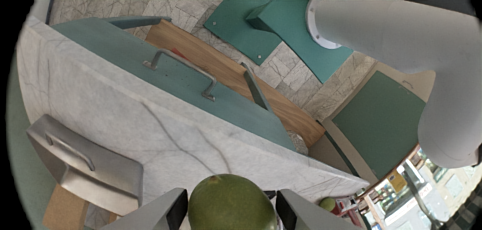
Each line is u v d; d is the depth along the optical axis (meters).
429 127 0.077
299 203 0.068
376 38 0.110
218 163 0.185
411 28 0.061
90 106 0.093
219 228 0.056
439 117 0.060
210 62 0.699
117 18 0.222
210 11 0.671
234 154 0.180
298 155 0.258
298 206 0.064
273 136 0.277
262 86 0.848
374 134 0.922
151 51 0.201
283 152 0.226
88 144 0.108
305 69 1.028
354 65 1.078
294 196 0.077
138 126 0.125
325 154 1.239
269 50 0.881
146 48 0.195
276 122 0.353
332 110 1.366
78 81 0.074
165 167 0.172
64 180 0.105
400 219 4.607
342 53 0.272
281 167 0.224
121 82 0.101
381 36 0.102
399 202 5.989
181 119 0.134
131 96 0.105
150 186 0.199
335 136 1.231
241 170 0.206
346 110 1.234
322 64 0.282
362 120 1.060
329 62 0.282
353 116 1.150
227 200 0.066
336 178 0.349
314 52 0.262
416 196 1.777
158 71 0.177
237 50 0.855
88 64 0.075
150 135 0.136
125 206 0.191
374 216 6.352
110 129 0.117
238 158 0.186
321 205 0.445
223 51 0.841
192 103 0.182
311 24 0.216
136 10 0.527
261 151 0.190
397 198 5.756
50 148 0.053
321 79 0.306
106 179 0.102
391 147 0.760
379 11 0.091
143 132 0.131
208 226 0.057
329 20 0.176
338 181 0.378
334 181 0.362
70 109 0.083
